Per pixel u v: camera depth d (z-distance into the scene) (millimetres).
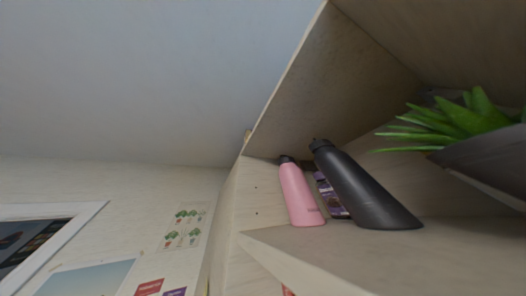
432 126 75
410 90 175
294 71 138
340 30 109
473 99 64
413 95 184
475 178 62
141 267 503
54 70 324
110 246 520
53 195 586
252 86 410
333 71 142
